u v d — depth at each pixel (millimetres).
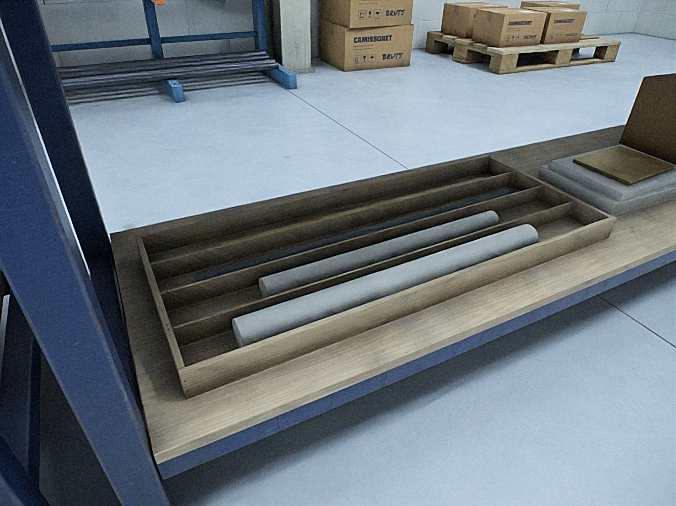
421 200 982
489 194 1025
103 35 2594
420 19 3478
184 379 561
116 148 1786
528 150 1316
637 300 1075
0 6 617
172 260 766
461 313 730
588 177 1052
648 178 1052
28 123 308
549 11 3022
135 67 2392
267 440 757
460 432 776
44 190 320
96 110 2176
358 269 750
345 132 1979
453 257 769
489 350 935
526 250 794
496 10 2978
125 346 684
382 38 2882
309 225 869
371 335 685
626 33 4596
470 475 713
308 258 797
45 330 375
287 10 2614
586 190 1047
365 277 716
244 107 2247
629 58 3510
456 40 3180
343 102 2347
